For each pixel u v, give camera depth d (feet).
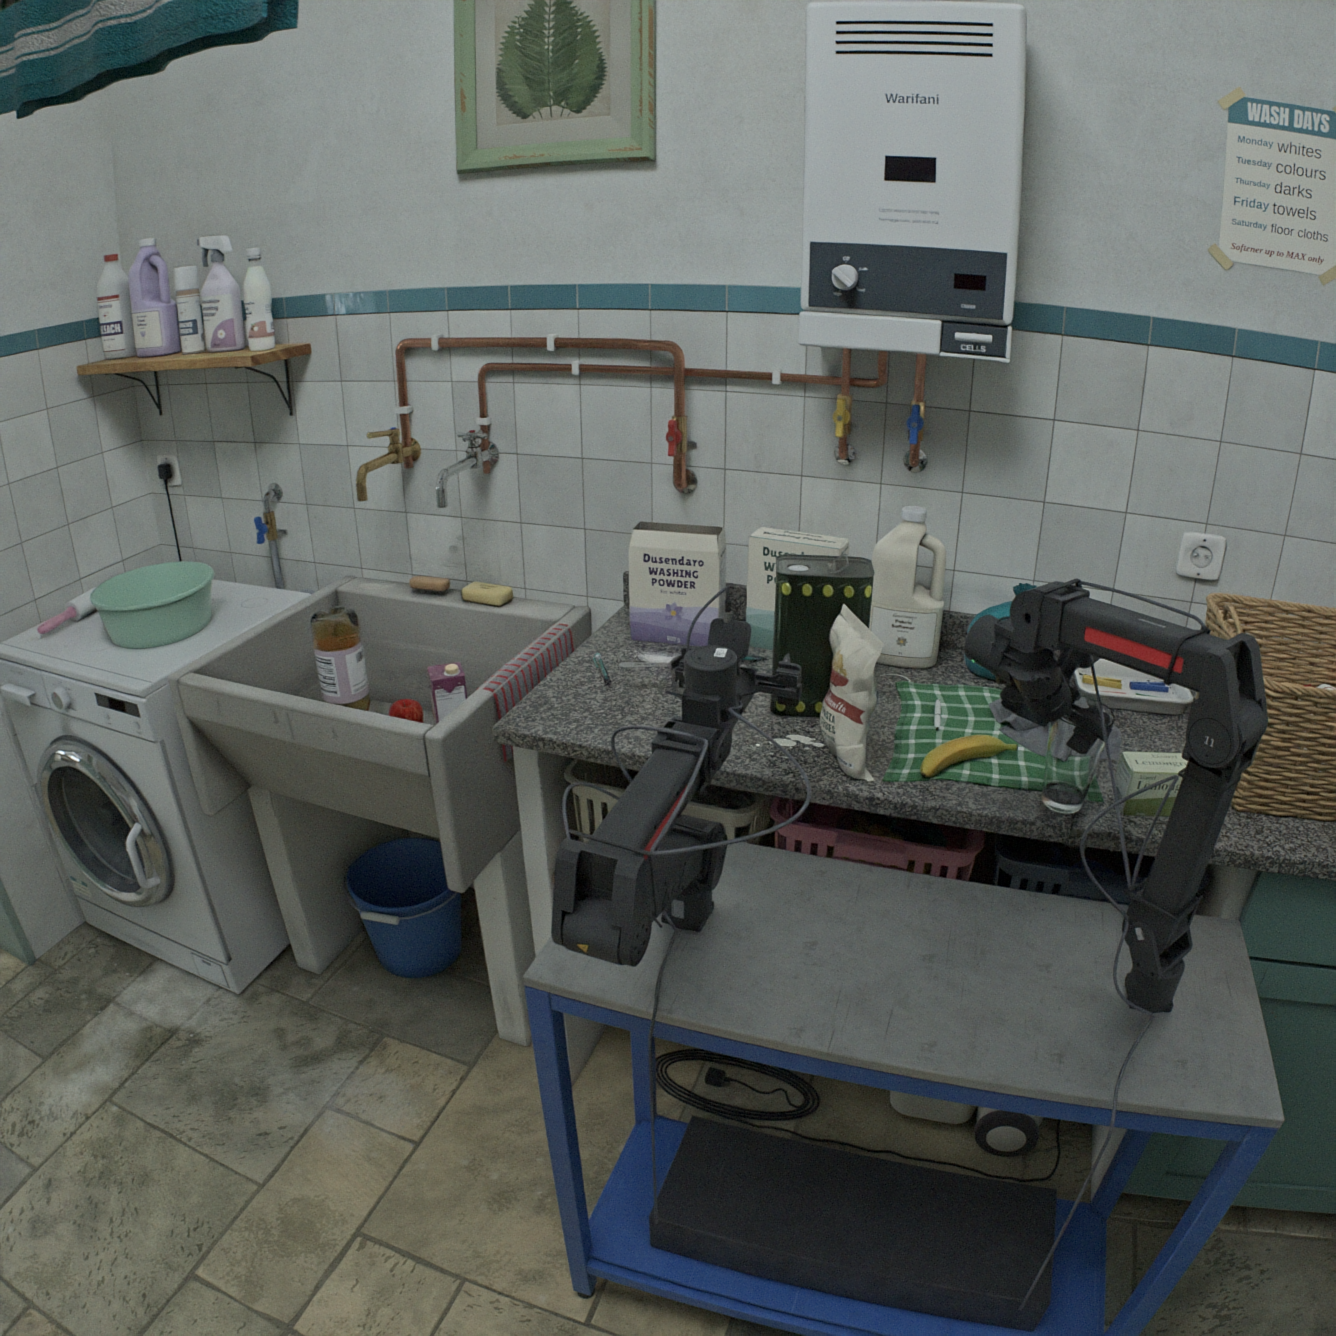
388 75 5.416
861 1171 4.542
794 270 5.167
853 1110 5.842
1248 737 2.697
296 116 5.733
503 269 5.735
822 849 4.724
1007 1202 4.284
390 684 7.016
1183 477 4.853
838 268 4.471
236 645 5.887
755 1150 4.697
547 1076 3.697
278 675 6.335
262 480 7.052
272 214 6.106
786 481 5.673
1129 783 3.913
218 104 5.877
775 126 4.857
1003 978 3.422
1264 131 3.979
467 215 5.659
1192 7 3.845
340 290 6.177
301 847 6.590
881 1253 4.063
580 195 5.380
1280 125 3.933
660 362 5.630
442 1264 4.710
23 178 5.621
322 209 5.965
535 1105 5.884
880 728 4.756
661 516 6.042
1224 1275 4.355
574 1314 4.460
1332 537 4.655
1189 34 3.913
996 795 4.162
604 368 5.699
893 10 3.916
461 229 5.711
